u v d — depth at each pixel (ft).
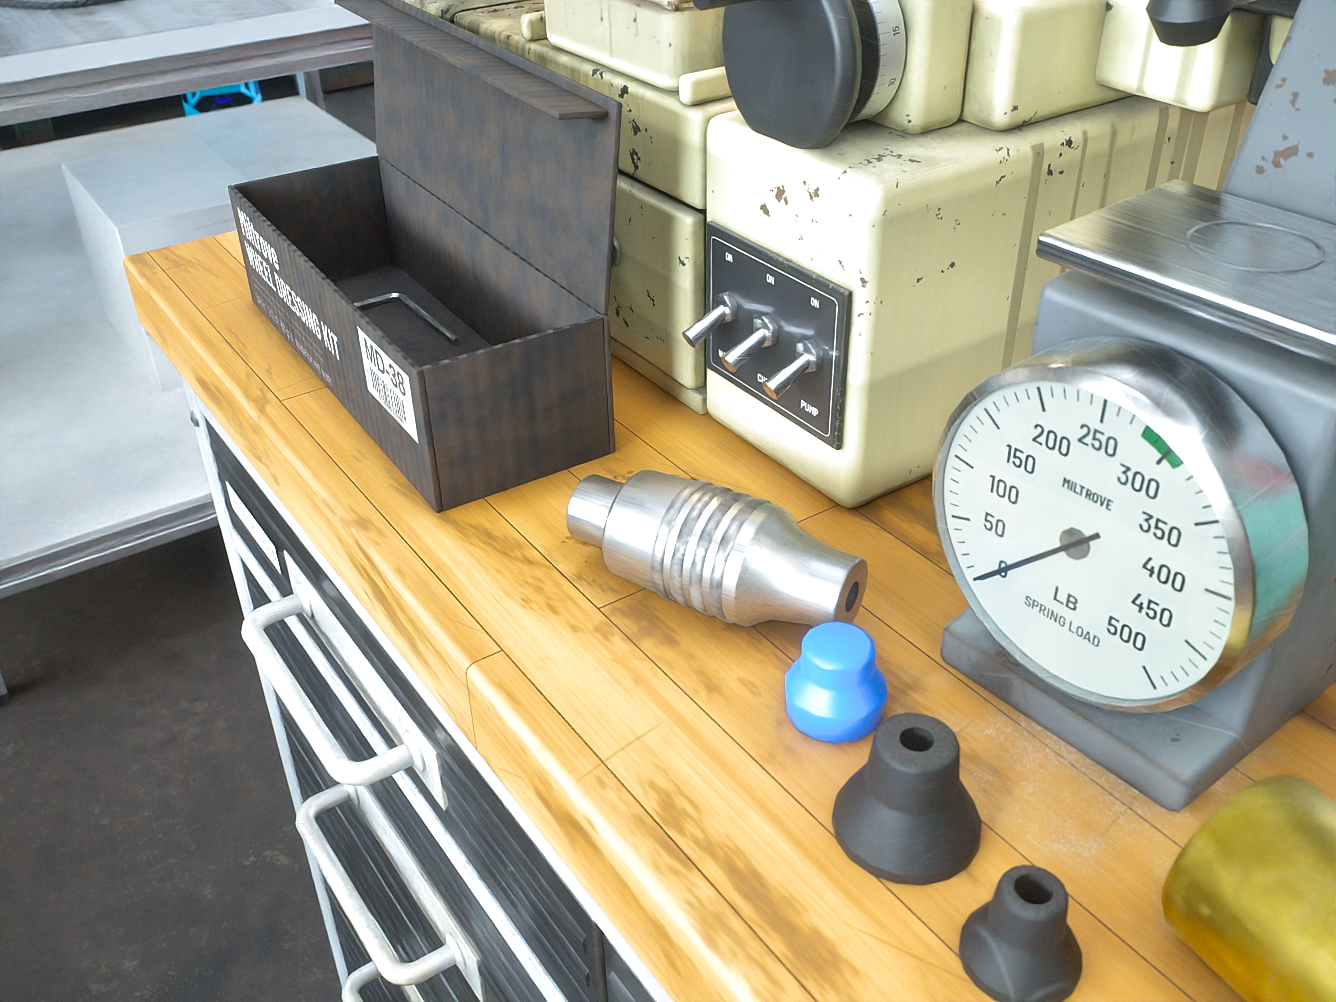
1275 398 1.083
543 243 1.801
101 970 4.756
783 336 1.640
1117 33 1.544
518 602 1.543
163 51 5.028
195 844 5.255
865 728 1.325
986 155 1.513
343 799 2.461
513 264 1.905
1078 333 1.222
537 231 1.808
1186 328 1.142
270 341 2.151
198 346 2.148
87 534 5.819
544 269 1.815
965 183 1.505
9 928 4.924
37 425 6.639
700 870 1.197
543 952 1.717
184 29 5.036
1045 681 1.280
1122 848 1.208
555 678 1.426
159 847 5.246
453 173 2.011
